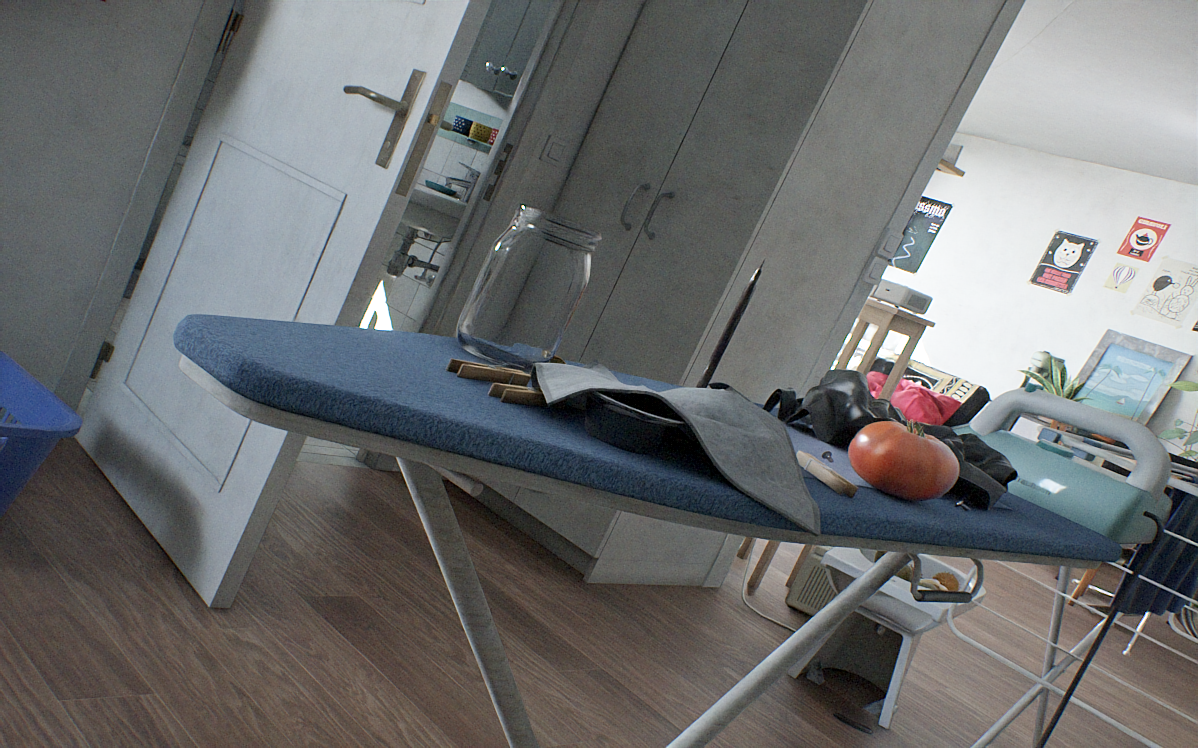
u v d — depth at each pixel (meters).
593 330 3.209
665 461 0.758
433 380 0.739
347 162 2.138
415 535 2.967
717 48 3.088
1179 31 4.667
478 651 0.908
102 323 2.693
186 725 1.779
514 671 2.384
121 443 2.576
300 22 2.379
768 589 3.704
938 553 0.964
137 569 2.226
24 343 2.613
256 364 0.615
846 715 2.860
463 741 2.030
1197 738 3.904
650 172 3.168
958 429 1.464
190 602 2.170
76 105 2.472
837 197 3.067
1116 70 5.501
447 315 3.318
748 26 3.033
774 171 2.899
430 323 3.335
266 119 2.403
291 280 2.198
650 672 2.651
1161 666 4.792
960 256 8.367
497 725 2.131
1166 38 4.803
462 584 0.856
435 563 2.823
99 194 2.576
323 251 2.133
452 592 0.865
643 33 3.273
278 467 2.114
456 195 4.478
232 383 0.616
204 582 2.187
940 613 2.623
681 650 2.865
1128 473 6.201
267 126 2.394
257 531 2.146
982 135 8.314
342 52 2.232
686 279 3.023
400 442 0.651
